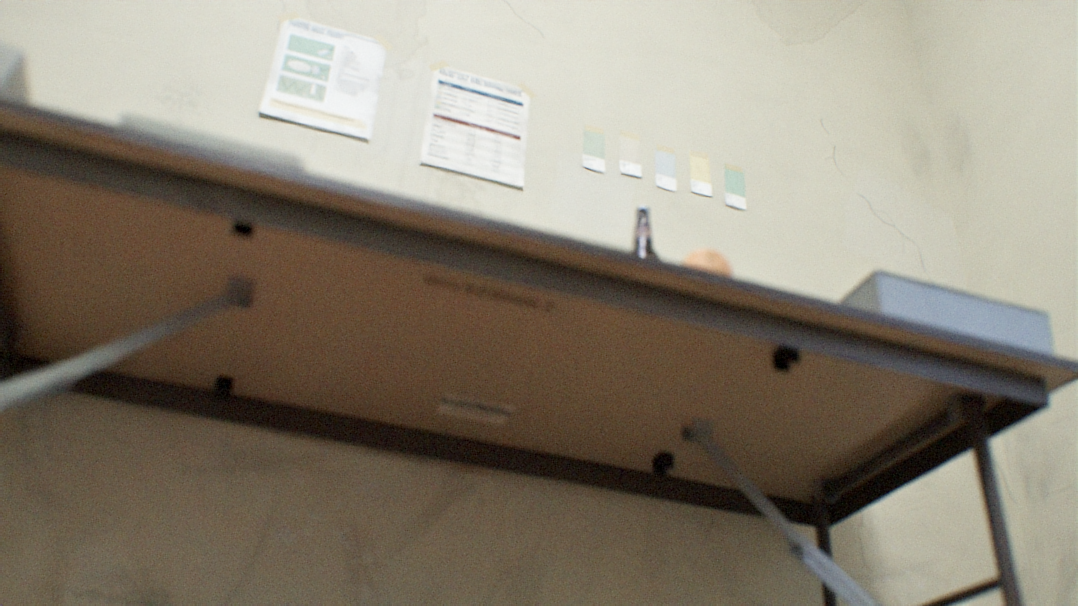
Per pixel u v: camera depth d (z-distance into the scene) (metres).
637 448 1.589
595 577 1.596
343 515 1.513
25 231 1.158
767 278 2.064
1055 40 2.154
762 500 1.465
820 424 1.478
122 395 1.443
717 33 2.435
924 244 2.283
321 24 2.018
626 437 1.556
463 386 1.436
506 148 2.009
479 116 2.029
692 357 1.326
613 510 1.669
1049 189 2.071
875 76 2.561
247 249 1.165
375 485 1.555
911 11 2.743
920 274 2.226
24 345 1.403
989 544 1.895
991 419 1.392
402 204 1.078
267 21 1.976
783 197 2.208
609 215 2.009
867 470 1.543
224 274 1.214
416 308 1.258
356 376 1.428
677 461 1.625
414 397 1.476
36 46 1.767
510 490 1.626
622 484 1.640
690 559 1.669
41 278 1.246
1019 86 2.235
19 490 1.381
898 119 2.498
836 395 1.396
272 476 1.508
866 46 2.617
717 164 2.193
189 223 1.126
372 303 1.253
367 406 1.511
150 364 1.432
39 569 1.339
